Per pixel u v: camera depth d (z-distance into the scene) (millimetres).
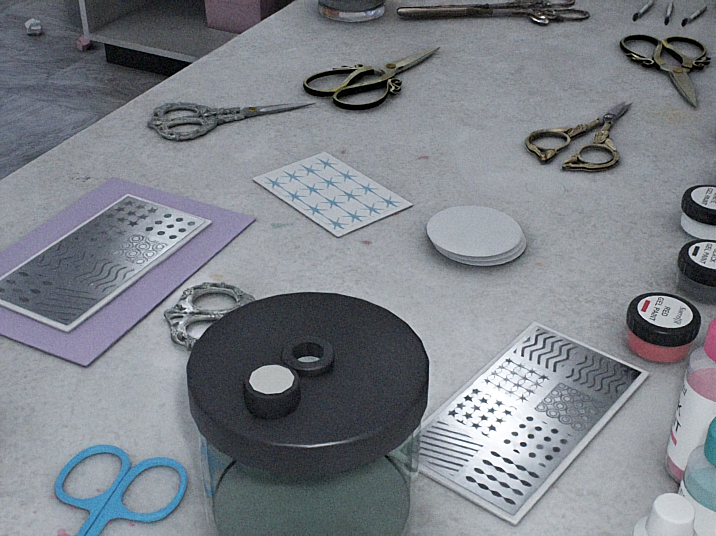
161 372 505
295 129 727
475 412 479
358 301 416
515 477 444
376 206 636
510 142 713
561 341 524
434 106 761
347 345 392
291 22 900
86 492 439
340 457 352
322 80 798
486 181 667
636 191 658
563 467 450
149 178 666
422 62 829
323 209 633
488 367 507
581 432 468
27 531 420
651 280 575
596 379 499
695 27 899
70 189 654
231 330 399
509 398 487
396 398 367
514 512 428
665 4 947
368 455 357
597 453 461
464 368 509
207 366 381
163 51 2558
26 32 2905
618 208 640
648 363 514
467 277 576
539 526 425
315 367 375
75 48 2811
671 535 310
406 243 604
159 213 622
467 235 590
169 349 520
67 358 510
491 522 427
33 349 519
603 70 819
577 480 447
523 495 436
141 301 551
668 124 739
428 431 468
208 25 2675
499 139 717
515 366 507
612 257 594
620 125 737
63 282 560
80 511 430
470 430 469
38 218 624
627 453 461
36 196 646
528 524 426
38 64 2718
